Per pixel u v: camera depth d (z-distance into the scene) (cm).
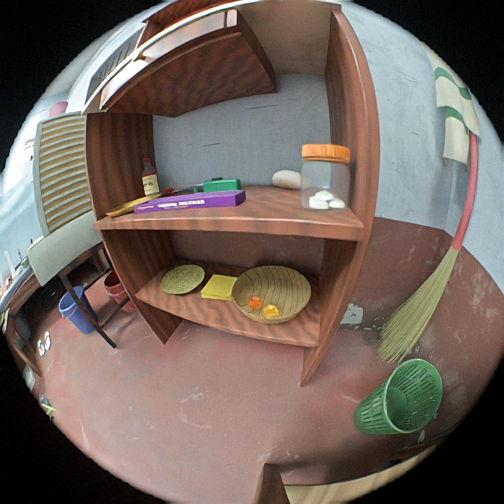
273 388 47.6
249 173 47.0
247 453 24.0
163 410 35.2
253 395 45.4
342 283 23.7
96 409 20.7
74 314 48.6
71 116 16.9
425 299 32.5
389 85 19.1
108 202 36.3
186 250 69.5
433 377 17.6
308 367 39.9
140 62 9.1
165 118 42.2
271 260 59.9
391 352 41.1
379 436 18.3
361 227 15.8
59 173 24.7
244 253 61.6
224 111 38.3
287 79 29.0
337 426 29.2
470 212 16.2
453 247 23.6
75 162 30.8
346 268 22.5
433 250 38.2
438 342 26.1
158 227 23.8
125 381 41.4
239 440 28.8
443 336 24.7
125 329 67.6
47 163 16.6
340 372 49.1
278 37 11.6
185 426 31.2
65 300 51.9
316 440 26.1
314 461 18.1
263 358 59.8
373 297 55.2
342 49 7.9
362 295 56.3
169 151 48.9
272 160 43.3
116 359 49.8
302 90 30.1
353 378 45.2
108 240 38.3
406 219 38.4
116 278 81.5
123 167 38.5
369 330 63.7
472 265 17.8
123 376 43.2
